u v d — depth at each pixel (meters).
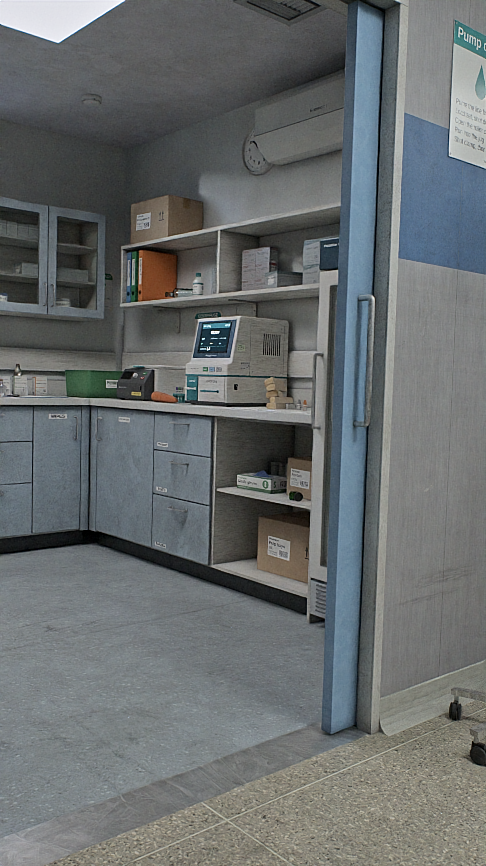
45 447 4.641
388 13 2.250
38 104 4.636
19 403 4.496
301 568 3.679
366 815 1.920
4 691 2.605
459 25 2.399
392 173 2.252
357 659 2.392
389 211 2.263
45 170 5.135
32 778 2.050
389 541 2.364
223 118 4.705
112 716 2.438
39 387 4.952
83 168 5.307
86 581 4.027
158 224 4.758
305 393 4.214
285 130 4.017
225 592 3.895
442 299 2.447
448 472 2.532
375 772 2.134
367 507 2.350
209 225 4.829
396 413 2.343
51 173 5.163
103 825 1.845
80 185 5.302
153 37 3.678
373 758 2.213
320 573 3.322
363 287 2.292
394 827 1.872
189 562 4.219
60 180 5.207
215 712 2.489
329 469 3.320
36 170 5.095
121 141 5.318
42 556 4.552
